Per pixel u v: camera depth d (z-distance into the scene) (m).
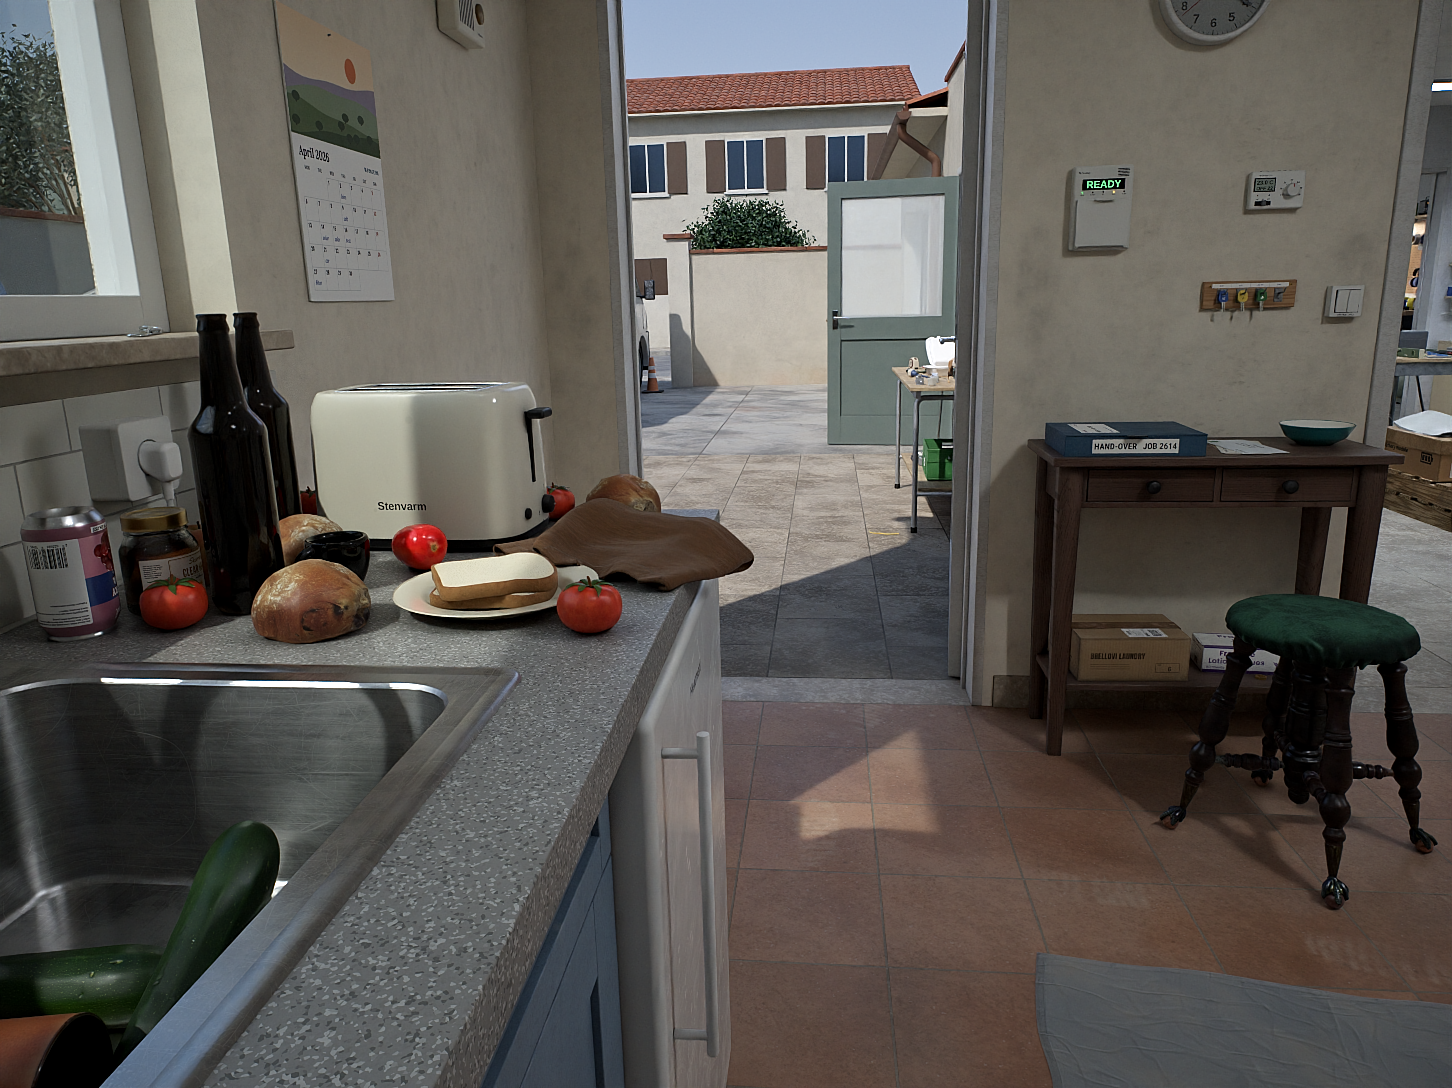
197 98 1.262
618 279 2.736
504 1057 0.584
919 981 1.755
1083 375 2.667
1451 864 2.064
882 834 2.236
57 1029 0.532
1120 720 2.792
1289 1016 1.646
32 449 0.970
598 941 0.818
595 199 2.692
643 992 0.905
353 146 1.637
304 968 0.441
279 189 1.424
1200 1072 1.535
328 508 1.192
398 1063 0.385
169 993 0.595
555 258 2.741
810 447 7.965
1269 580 2.744
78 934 0.747
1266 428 2.650
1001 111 2.535
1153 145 2.516
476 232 2.229
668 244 13.321
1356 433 2.629
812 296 13.342
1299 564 2.661
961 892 2.012
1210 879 2.034
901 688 3.059
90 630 0.896
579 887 0.755
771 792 2.439
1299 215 2.519
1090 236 2.542
